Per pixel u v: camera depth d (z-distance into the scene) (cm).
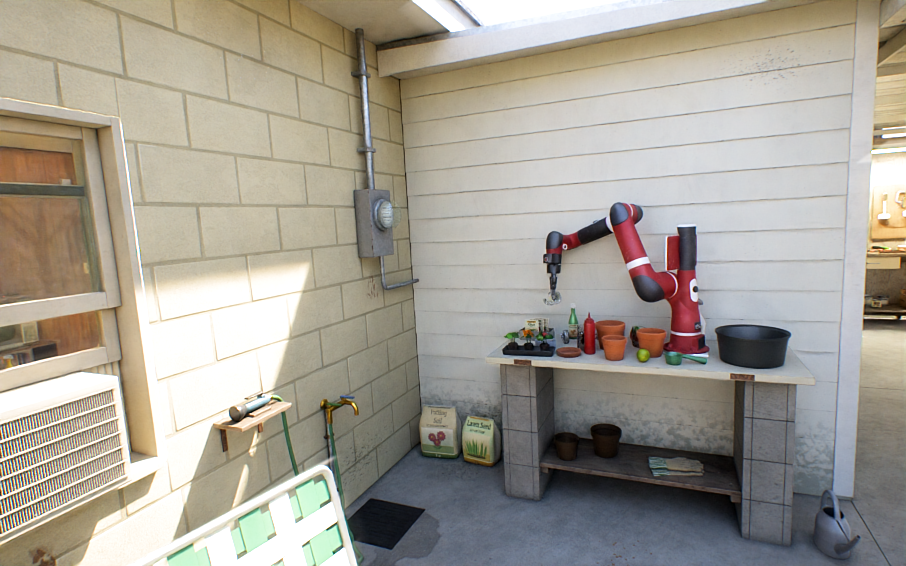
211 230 186.5
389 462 303.5
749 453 217.4
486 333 313.2
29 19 133.8
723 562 208.8
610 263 277.8
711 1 219.6
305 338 234.1
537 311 297.9
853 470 244.8
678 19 227.0
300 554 120.6
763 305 250.8
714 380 265.0
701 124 250.4
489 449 297.7
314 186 239.4
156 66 166.4
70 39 142.9
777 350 208.3
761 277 249.4
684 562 210.0
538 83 279.3
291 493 225.9
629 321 278.1
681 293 237.0
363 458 278.3
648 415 280.9
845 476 246.5
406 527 244.1
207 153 184.7
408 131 315.2
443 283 320.3
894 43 275.1
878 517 233.0
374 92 286.6
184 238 176.2
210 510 186.6
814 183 235.2
